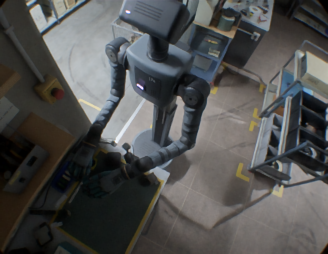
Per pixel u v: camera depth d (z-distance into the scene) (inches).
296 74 60.57
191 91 23.45
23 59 18.71
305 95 57.98
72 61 92.85
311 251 59.38
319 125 55.02
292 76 76.51
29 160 17.70
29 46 18.64
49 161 20.42
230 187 70.02
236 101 89.52
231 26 63.51
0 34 14.55
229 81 95.23
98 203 33.67
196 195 67.69
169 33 16.50
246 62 94.76
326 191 71.63
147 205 34.30
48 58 22.09
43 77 22.50
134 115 80.96
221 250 59.51
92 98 83.28
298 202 68.86
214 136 79.61
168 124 49.09
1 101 18.08
